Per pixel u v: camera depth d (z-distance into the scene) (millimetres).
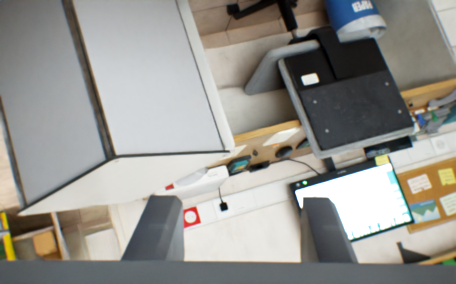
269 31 3248
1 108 1732
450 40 2654
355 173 2890
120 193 1833
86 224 7277
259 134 2331
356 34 2522
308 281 101
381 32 3078
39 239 5714
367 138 2300
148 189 1911
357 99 2344
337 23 2995
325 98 2322
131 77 1613
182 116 1707
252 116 2999
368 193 2871
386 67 2431
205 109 1799
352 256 133
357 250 2990
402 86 3067
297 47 2448
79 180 1523
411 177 3141
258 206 2898
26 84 1668
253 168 2857
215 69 3136
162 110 1653
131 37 1677
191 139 1697
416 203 3103
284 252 2920
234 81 3135
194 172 1895
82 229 7252
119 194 1843
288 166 3053
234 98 3009
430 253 3056
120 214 2818
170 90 1712
